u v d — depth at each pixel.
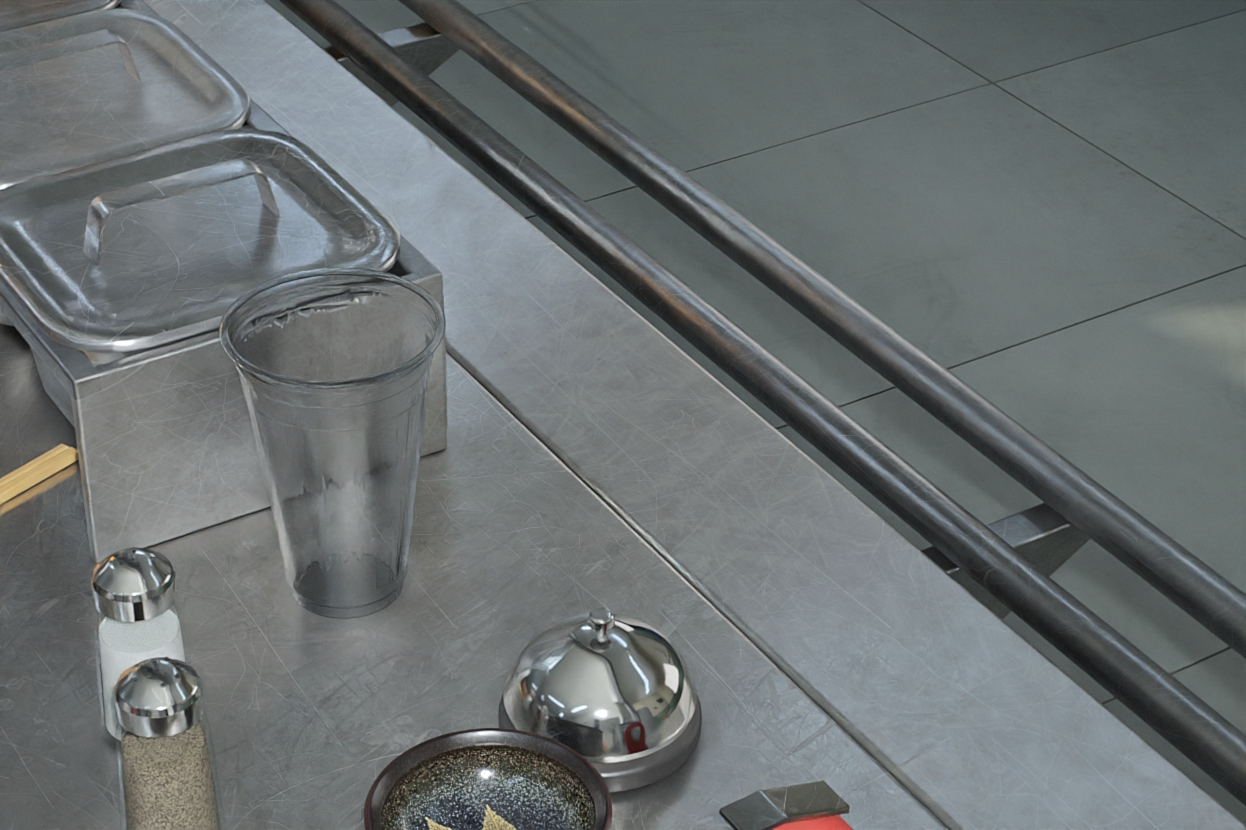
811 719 1.109
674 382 1.325
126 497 1.181
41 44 1.341
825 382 2.984
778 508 1.236
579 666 1.062
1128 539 1.363
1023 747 1.096
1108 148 3.467
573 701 1.056
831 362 3.019
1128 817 1.061
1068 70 3.659
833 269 3.194
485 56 1.835
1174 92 3.607
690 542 1.212
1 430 1.281
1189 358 3.038
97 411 1.150
